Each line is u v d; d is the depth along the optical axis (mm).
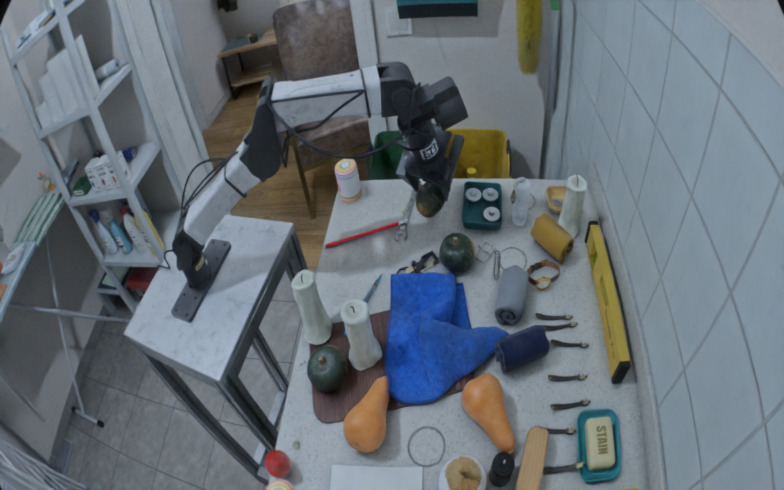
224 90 3536
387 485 575
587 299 729
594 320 699
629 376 617
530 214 883
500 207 882
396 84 621
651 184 580
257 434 875
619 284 718
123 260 1646
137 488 1425
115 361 1884
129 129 1521
